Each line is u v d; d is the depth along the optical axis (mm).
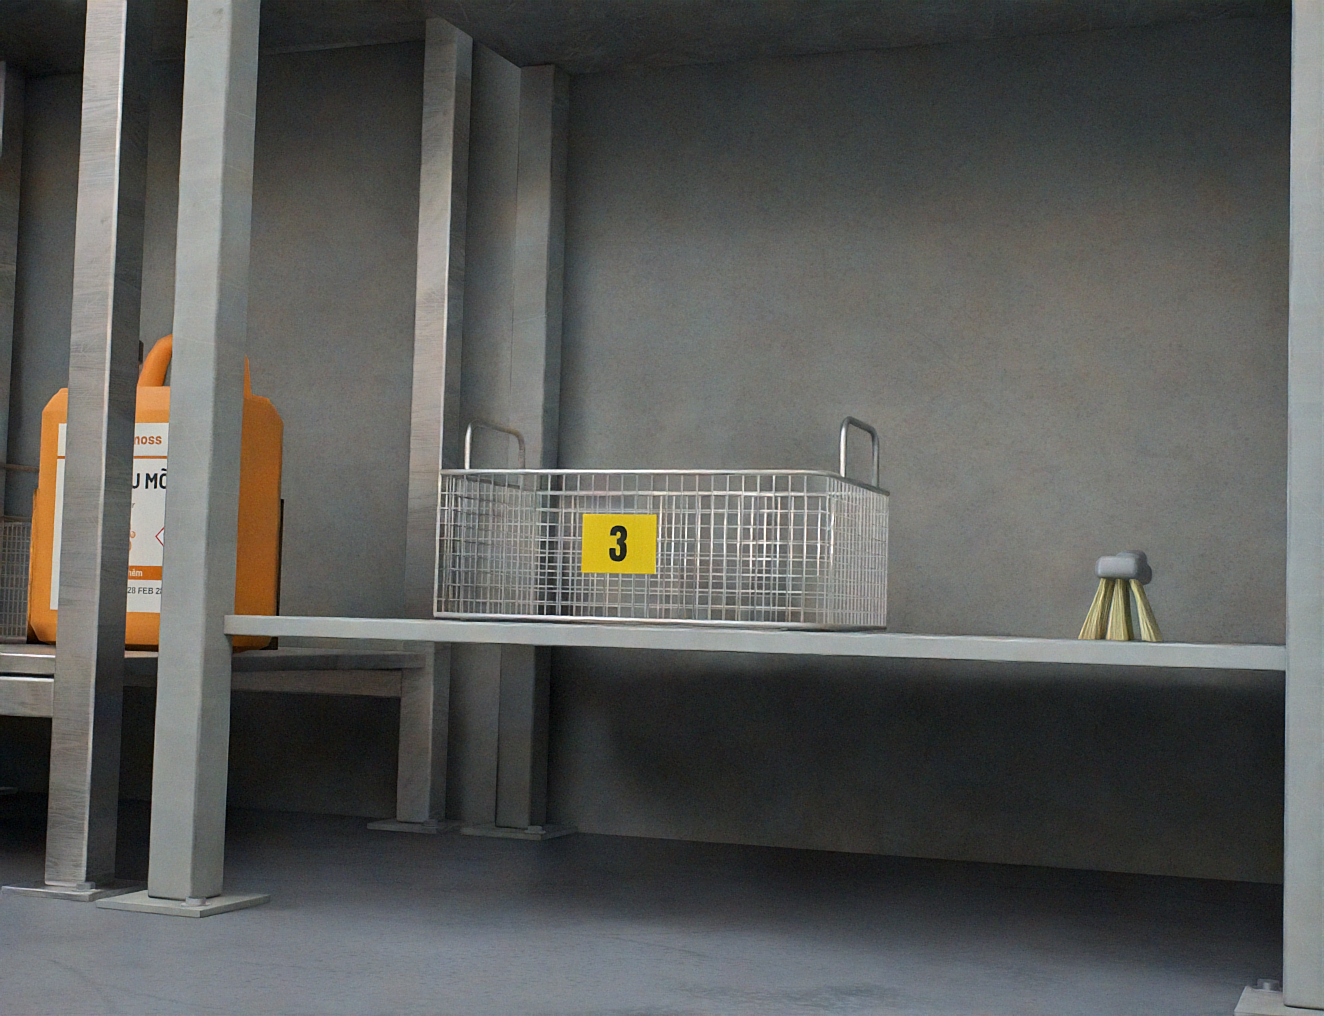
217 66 1415
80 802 1433
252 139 1442
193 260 1412
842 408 1883
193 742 1383
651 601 1943
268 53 2136
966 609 1825
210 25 1420
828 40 1851
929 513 1844
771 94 1933
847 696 1862
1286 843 1107
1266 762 1717
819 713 1871
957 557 1832
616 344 1977
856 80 1901
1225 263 1759
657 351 1959
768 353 1915
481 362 2032
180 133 2194
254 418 1695
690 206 1957
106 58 1470
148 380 1724
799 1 1737
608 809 1945
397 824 1923
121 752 2166
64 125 2255
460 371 1990
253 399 1708
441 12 1799
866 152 1892
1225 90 1769
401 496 2057
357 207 2101
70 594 1449
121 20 1468
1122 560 1332
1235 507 1741
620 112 1993
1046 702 1791
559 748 1970
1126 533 1775
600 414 1978
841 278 1893
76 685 1441
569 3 1762
